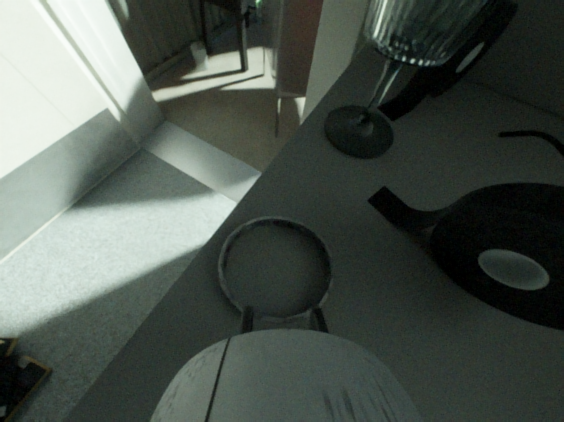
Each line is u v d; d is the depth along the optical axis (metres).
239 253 0.154
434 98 0.250
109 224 1.066
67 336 0.856
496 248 0.119
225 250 0.143
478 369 0.134
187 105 1.465
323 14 0.296
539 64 0.229
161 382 0.119
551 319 0.118
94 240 1.027
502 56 0.238
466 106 0.248
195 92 1.527
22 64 0.718
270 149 1.352
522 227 0.104
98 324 0.882
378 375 0.055
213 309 0.137
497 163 0.212
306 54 0.941
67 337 0.855
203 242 1.063
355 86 0.248
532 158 0.219
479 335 0.142
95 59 0.906
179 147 1.300
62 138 0.914
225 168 1.259
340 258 0.158
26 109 0.778
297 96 1.128
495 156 0.216
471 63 0.231
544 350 0.142
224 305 0.139
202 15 1.511
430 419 0.121
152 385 0.119
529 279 0.122
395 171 0.198
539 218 0.097
